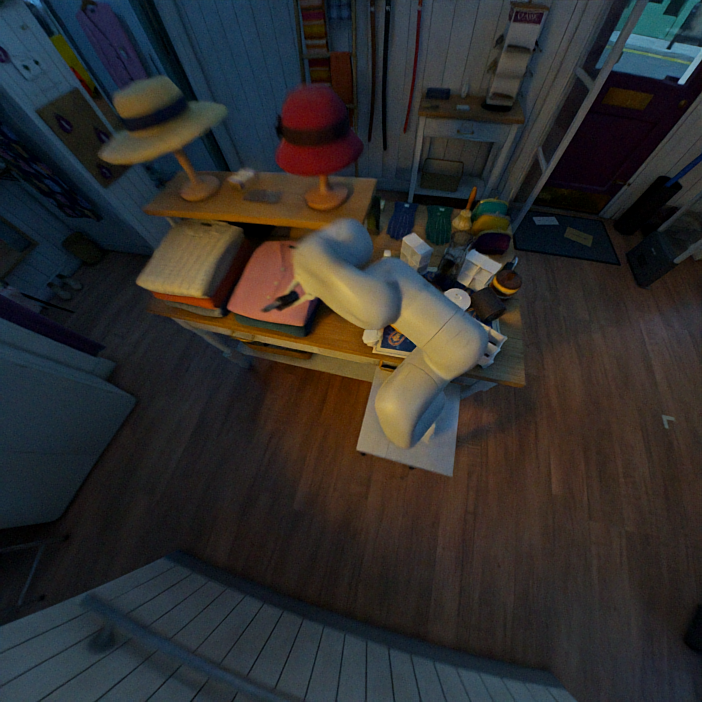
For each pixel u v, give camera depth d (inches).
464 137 62.26
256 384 61.04
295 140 20.37
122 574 43.92
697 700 28.80
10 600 41.39
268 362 63.63
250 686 20.35
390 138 78.59
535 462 48.77
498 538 43.42
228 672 21.06
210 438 55.61
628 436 49.26
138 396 61.59
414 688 27.66
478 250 34.99
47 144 51.39
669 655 32.04
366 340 29.19
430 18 51.79
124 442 56.26
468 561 42.21
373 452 29.23
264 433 55.41
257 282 30.64
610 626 35.41
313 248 11.95
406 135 76.64
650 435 48.85
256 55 65.59
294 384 60.38
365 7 52.53
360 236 13.01
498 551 42.49
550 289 68.29
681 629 33.41
